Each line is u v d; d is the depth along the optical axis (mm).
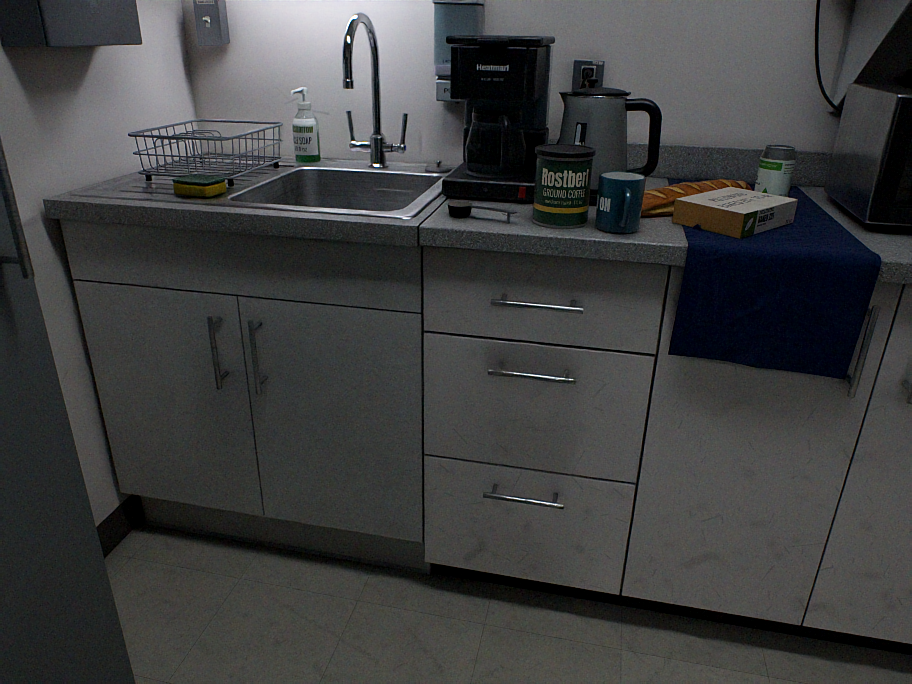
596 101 1353
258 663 1460
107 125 1596
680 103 1645
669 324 1245
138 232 1423
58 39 1292
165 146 1814
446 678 1432
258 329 1453
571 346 1314
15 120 1347
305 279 1380
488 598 1636
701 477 1354
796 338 1171
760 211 1209
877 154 1217
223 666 1451
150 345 1535
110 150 1615
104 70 1568
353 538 1717
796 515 1341
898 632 1395
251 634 1529
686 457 1344
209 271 1423
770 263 1132
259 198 1561
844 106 1418
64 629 975
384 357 1412
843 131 1409
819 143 1613
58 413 922
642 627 1562
